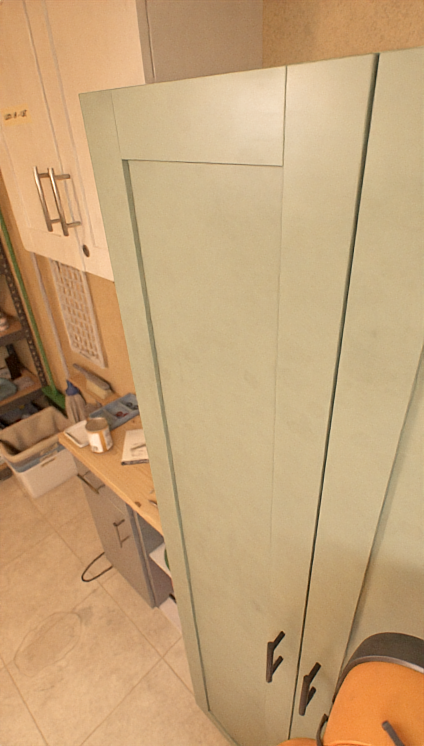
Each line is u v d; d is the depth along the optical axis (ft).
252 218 1.307
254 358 1.582
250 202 1.286
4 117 3.136
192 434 2.180
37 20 2.345
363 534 1.535
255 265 1.381
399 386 1.165
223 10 2.158
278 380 1.502
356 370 1.244
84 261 3.168
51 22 2.309
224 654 3.380
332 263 1.148
